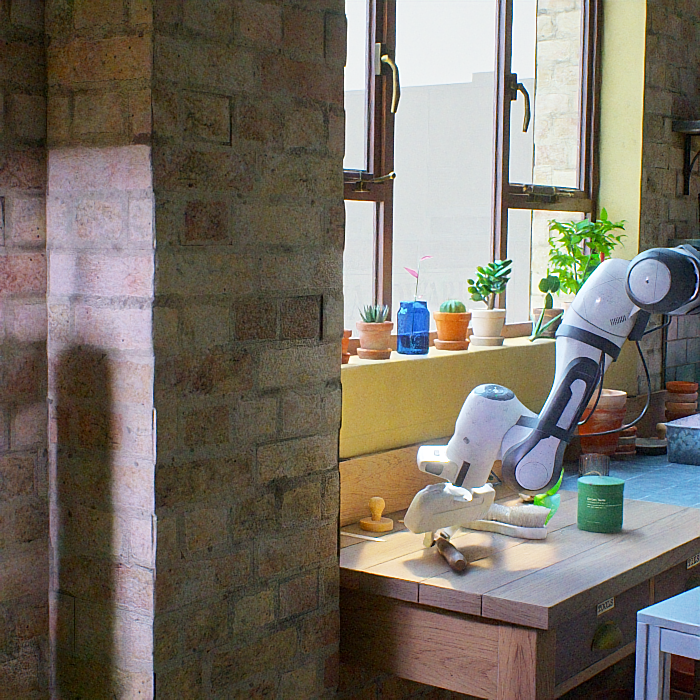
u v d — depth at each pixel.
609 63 3.668
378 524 2.508
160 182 1.808
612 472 3.189
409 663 2.222
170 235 1.829
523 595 2.077
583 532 2.530
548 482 2.208
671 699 3.009
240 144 1.937
